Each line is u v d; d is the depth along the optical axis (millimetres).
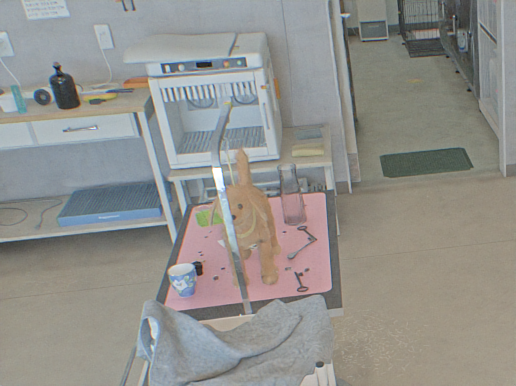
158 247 4237
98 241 4327
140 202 4197
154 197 4245
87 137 3839
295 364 1930
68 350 3400
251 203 2125
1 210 4295
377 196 4732
